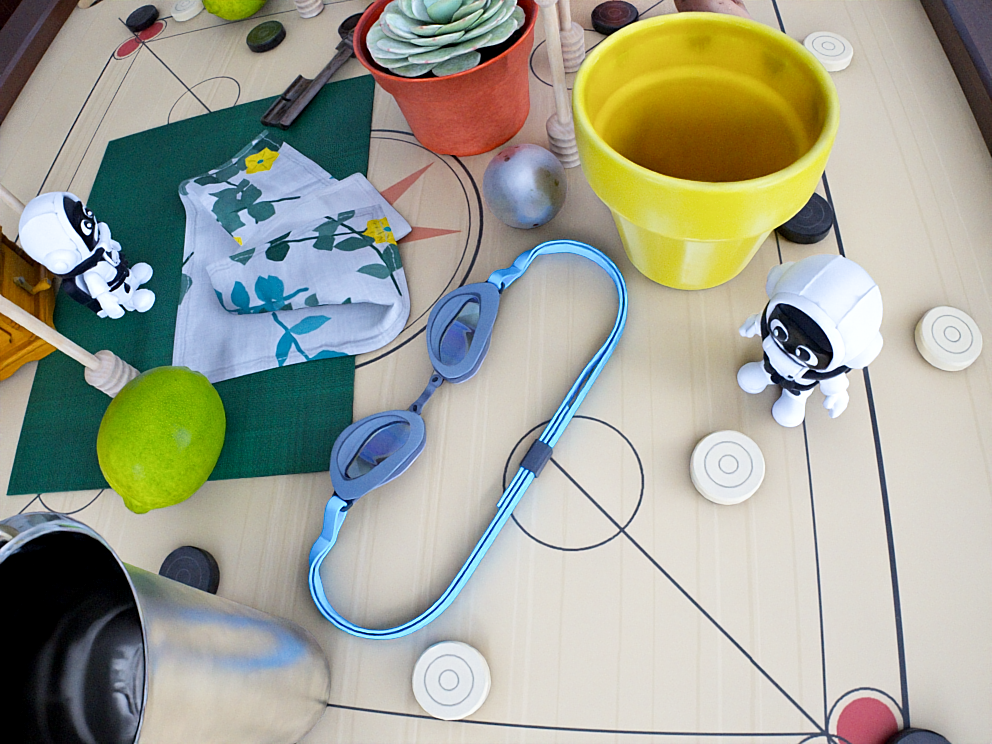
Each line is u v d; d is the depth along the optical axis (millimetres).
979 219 294
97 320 361
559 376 297
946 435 254
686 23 253
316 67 428
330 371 317
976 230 292
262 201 362
